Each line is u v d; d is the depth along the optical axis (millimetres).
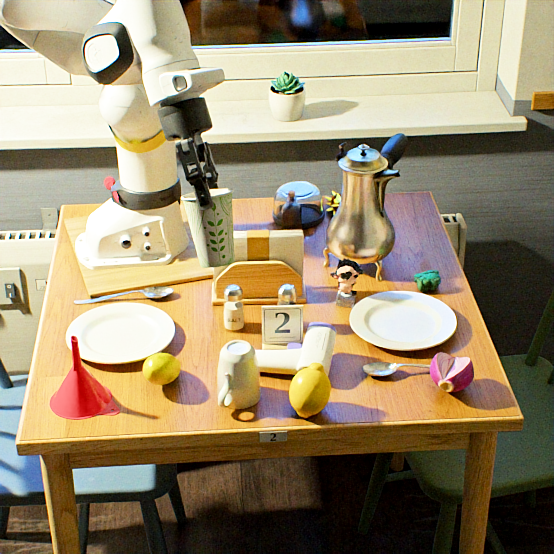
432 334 2040
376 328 2060
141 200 2210
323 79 2707
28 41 2103
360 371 1962
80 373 1860
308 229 2389
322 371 1846
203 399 1899
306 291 2182
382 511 2745
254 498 2786
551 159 2685
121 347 2017
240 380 1848
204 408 1878
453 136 2637
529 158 2679
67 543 1963
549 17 2510
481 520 2001
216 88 2701
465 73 2725
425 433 1857
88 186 2641
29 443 1814
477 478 1950
